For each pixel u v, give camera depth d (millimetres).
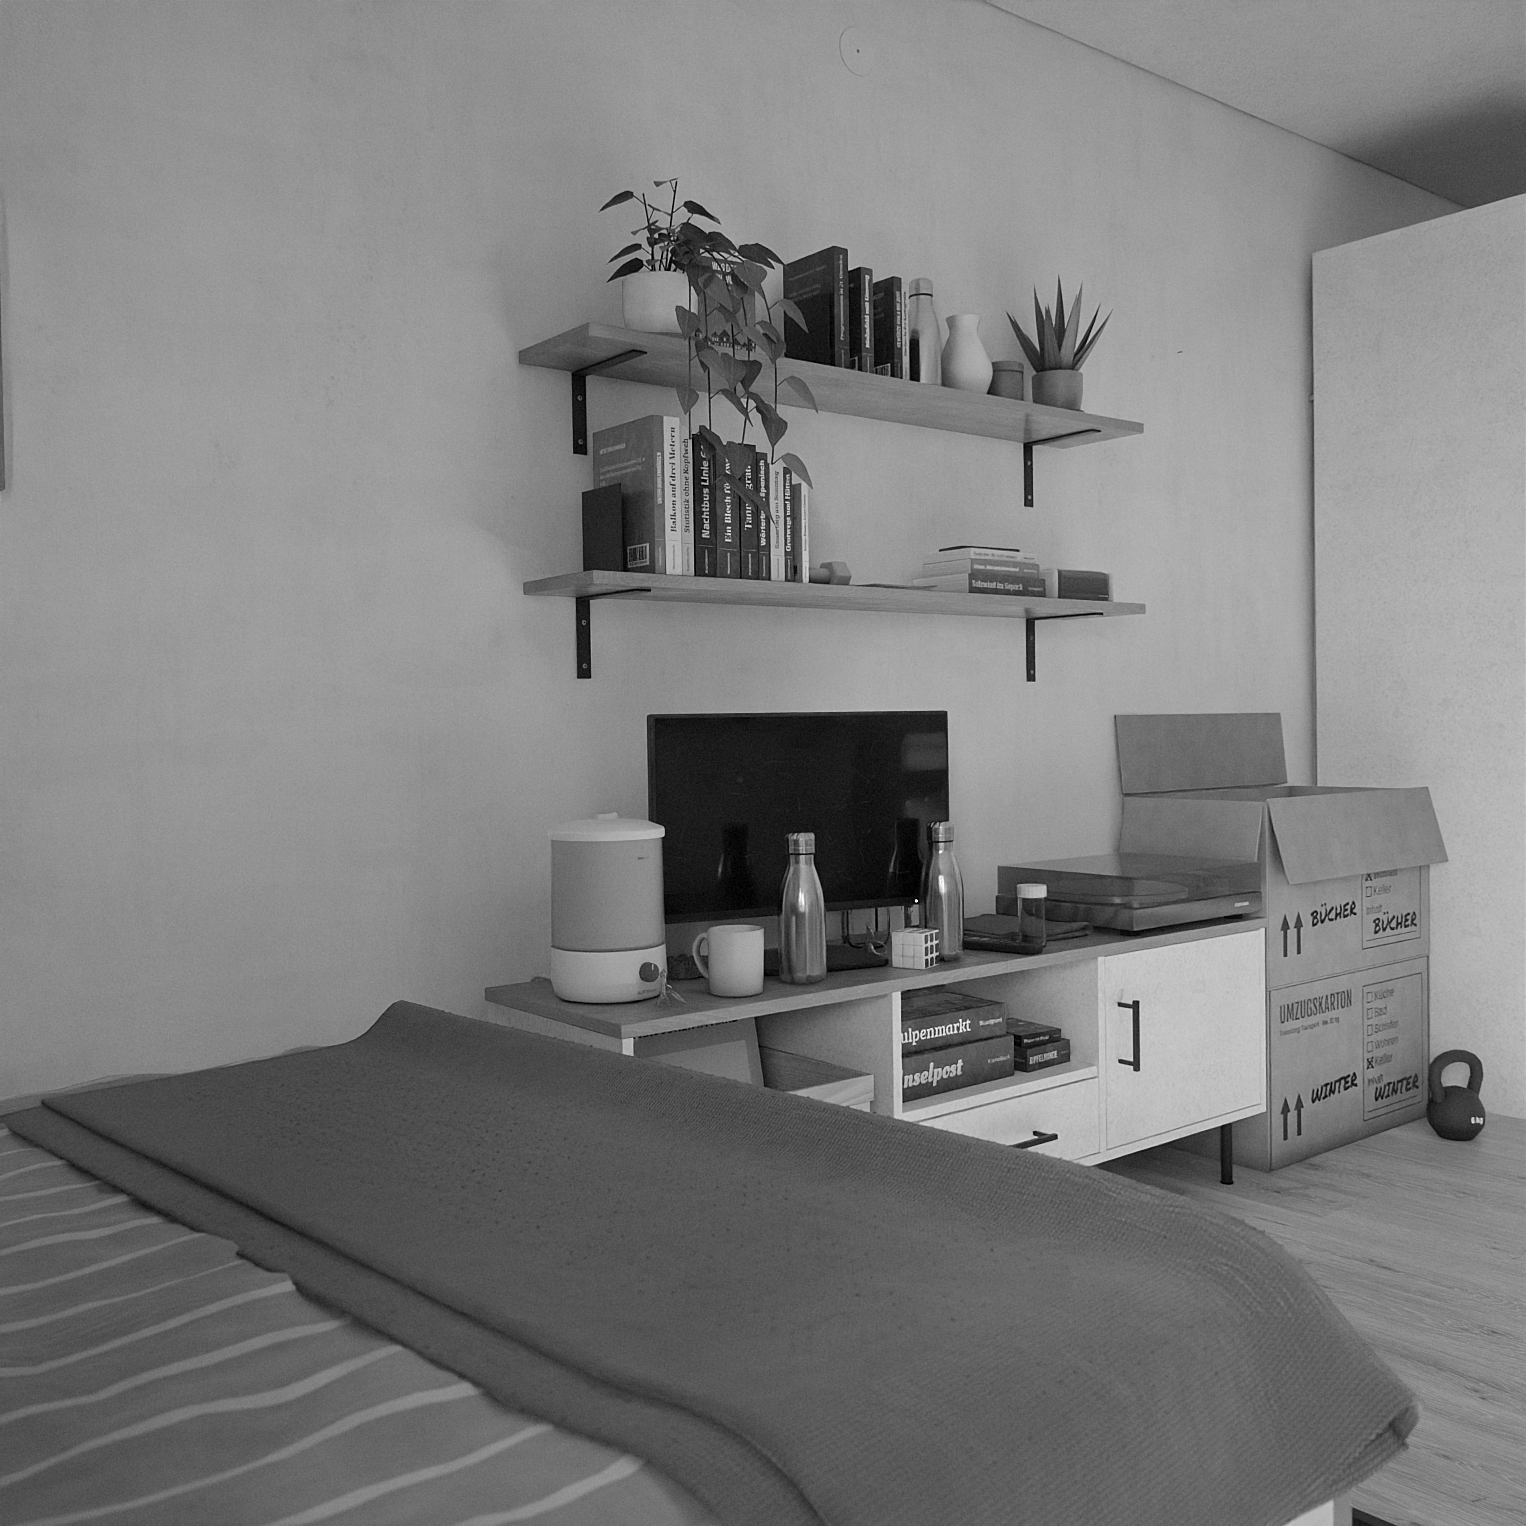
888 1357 855
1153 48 3165
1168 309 3337
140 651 1956
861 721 2417
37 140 1873
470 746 2258
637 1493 740
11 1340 959
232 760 2033
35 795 1877
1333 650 3622
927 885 2400
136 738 1954
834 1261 1030
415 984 2204
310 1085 1566
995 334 2982
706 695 2536
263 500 2057
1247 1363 939
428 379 2211
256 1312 988
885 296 2579
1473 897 3367
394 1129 1389
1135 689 3270
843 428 2728
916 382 2551
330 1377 890
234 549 2032
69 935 1903
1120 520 3234
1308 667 3703
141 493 1955
